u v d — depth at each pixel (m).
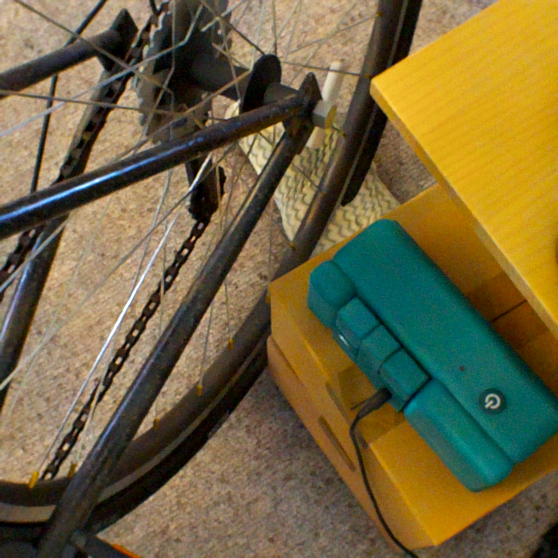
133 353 1.008
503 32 0.600
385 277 0.632
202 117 0.654
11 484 0.669
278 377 0.936
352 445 0.753
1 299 0.652
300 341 0.712
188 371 1.004
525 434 0.607
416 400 0.617
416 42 1.095
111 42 0.703
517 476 0.672
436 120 0.585
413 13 0.970
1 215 0.471
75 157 0.669
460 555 0.959
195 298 0.668
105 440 0.662
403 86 0.591
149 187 1.053
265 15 1.104
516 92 0.590
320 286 0.633
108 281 1.027
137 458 0.815
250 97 0.683
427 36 1.097
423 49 0.597
